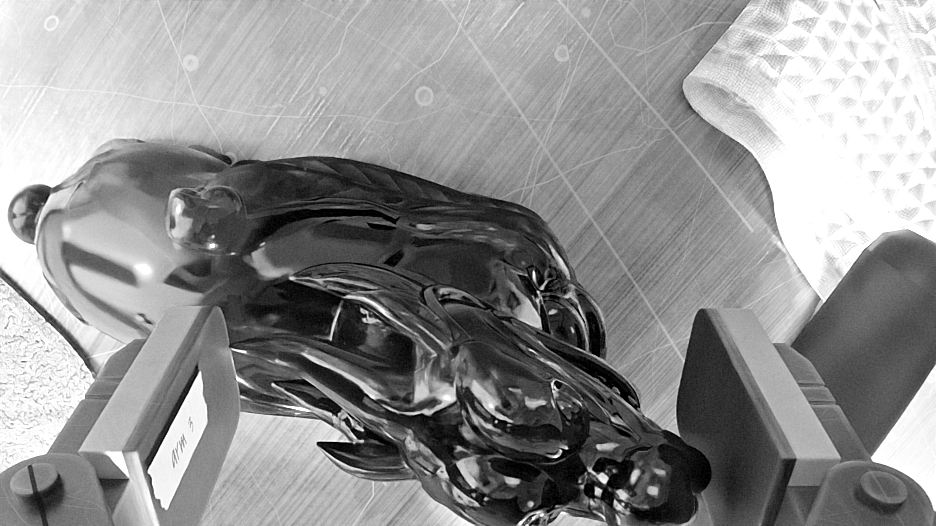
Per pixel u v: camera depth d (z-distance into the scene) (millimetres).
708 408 109
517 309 143
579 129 190
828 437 87
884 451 223
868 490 76
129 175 150
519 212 153
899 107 175
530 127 190
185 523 102
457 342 110
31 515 76
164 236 140
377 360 115
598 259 201
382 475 117
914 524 74
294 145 190
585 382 110
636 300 205
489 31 182
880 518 75
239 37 181
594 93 187
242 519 224
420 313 112
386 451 119
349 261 146
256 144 189
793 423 89
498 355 104
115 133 187
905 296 122
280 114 187
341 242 146
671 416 217
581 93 187
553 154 192
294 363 122
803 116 170
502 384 99
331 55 183
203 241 130
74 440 94
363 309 122
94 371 207
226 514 224
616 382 130
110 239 144
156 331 107
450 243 148
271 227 140
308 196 145
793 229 195
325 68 184
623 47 184
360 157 191
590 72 186
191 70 183
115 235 144
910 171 182
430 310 113
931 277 120
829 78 168
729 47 168
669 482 97
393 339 117
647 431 105
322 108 187
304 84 185
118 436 88
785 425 89
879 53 168
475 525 107
